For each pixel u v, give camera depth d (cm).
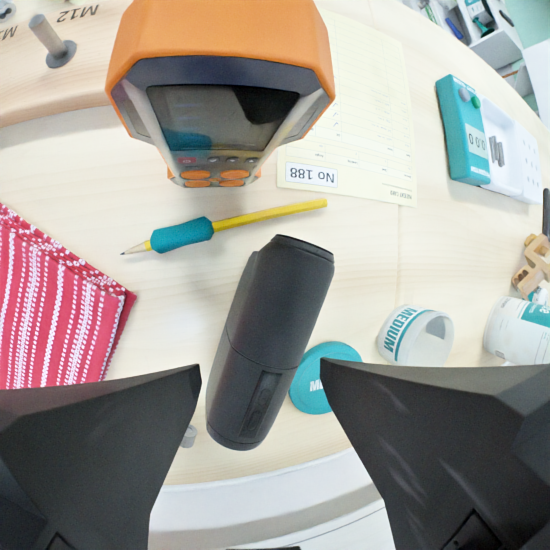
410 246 21.4
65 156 12.2
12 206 11.3
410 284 22.2
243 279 13.5
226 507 17.3
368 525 12.1
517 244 29.5
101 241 14.1
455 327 26.1
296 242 10.5
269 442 20.7
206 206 15.9
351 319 20.7
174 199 15.2
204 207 15.8
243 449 11.3
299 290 10.5
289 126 6.9
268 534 14.5
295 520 15.9
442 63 19.6
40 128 10.9
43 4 7.2
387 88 18.1
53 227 12.8
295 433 21.4
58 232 13.0
